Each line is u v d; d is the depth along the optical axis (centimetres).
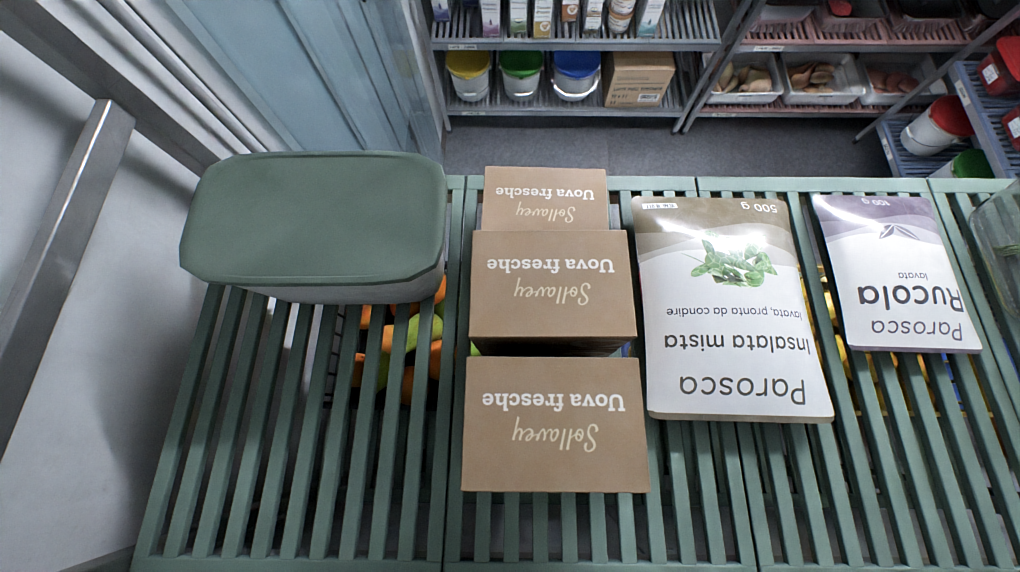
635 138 234.0
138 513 48.4
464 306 49.8
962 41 175.7
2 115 35.3
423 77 190.2
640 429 31.9
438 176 41.5
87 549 42.7
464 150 231.6
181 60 54.2
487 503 42.6
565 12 176.0
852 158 228.9
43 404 38.6
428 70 200.5
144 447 49.1
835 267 48.9
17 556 36.7
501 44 178.0
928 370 47.6
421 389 46.5
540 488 30.5
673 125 237.0
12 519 36.3
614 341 36.5
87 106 42.3
